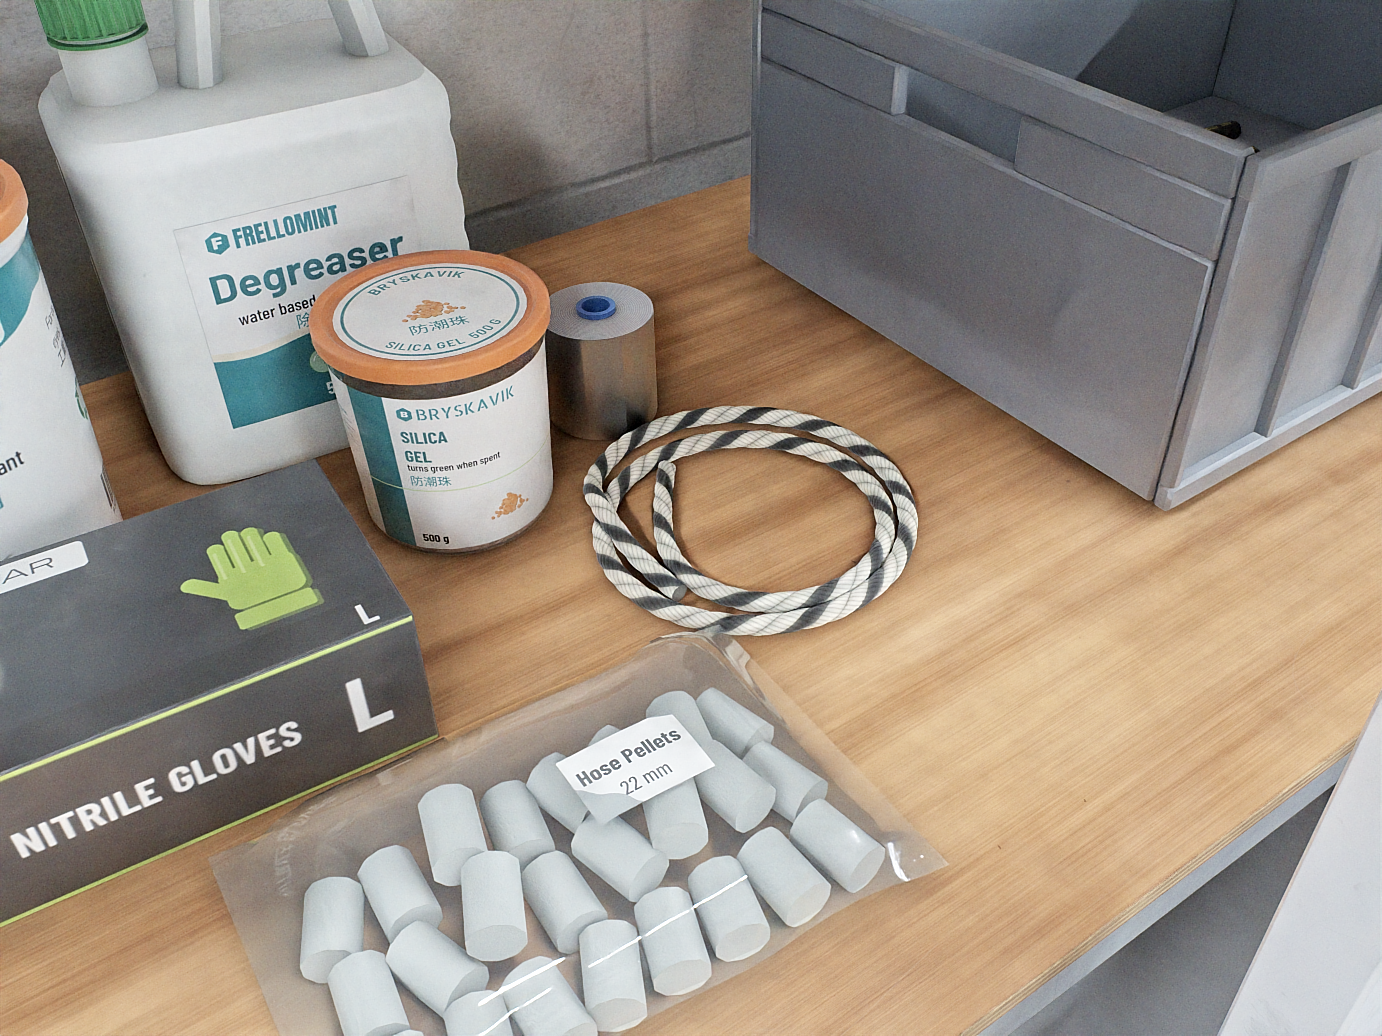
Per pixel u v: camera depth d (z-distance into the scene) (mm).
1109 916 476
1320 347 667
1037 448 709
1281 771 528
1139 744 541
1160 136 563
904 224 729
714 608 612
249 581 521
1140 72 1009
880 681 572
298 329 661
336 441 710
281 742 504
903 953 466
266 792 515
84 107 608
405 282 630
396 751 541
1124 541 645
